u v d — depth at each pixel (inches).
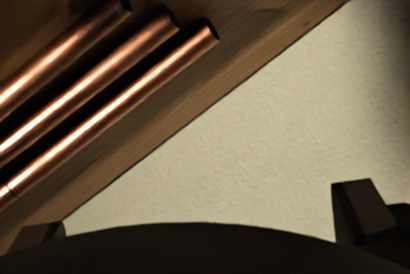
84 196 26.24
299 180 24.71
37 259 2.83
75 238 2.94
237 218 25.15
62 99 21.60
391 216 6.98
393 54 24.32
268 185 24.98
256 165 25.17
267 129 25.20
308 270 2.68
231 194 25.30
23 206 25.17
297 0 23.59
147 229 2.92
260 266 2.64
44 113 21.71
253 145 25.28
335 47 24.87
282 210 24.76
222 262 2.65
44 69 20.29
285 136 25.01
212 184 25.52
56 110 21.66
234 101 25.63
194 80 24.25
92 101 22.89
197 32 22.19
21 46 20.15
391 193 23.86
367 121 24.31
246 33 23.68
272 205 24.87
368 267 2.84
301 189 24.66
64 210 26.33
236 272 2.58
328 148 24.57
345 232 7.28
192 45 22.22
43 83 20.47
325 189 24.45
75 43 20.10
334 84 24.74
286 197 24.77
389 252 5.44
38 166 23.19
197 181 25.68
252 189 25.12
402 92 24.11
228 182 25.37
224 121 25.65
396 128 24.04
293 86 25.12
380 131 24.17
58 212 26.26
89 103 22.90
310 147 24.73
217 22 22.74
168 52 22.39
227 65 24.42
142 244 2.79
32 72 20.33
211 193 25.50
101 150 24.79
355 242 6.70
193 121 25.96
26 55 20.45
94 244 2.85
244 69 24.95
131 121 24.38
